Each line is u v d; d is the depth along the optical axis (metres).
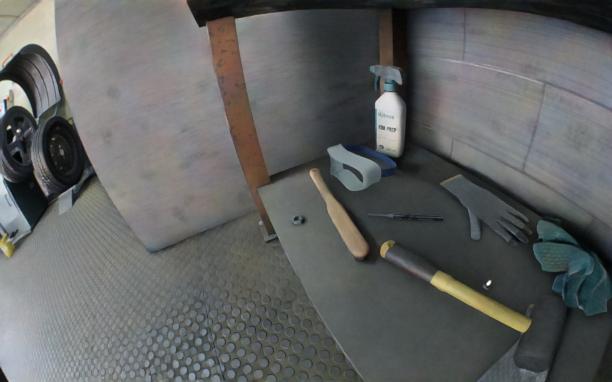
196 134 0.522
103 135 0.345
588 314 0.181
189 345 0.341
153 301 0.415
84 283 0.374
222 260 0.564
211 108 0.517
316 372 0.332
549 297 0.205
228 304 0.451
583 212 0.331
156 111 0.426
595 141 0.274
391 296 0.302
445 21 0.479
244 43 0.484
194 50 0.418
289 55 0.568
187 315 0.406
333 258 0.367
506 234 0.361
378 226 0.422
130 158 0.423
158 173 0.494
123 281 0.441
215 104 0.519
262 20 0.477
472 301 0.251
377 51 0.711
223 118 0.550
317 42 0.591
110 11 0.217
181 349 0.326
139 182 0.464
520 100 0.405
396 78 0.515
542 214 0.435
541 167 0.411
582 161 0.313
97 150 0.345
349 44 0.646
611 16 0.097
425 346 0.233
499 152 0.505
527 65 0.355
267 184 0.555
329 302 0.299
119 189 0.426
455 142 0.624
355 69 0.703
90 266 0.445
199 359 0.318
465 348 0.219
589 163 0.299
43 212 0.662
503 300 0.265
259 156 0.509
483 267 0.321
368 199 0.489
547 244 0.282
